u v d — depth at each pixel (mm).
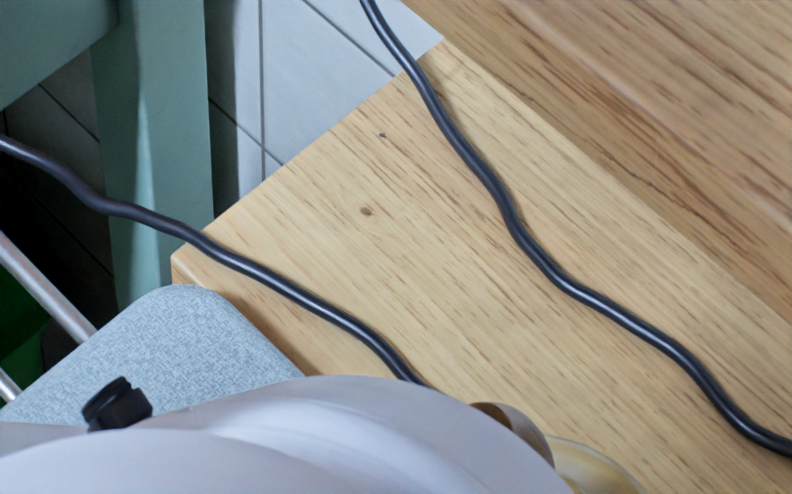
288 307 895
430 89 950
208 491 186
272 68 1214
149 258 1309
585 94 362
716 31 361
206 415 251
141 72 1176
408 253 911
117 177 1281
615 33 361
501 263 907
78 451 195
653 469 847
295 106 1217
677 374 873
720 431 857
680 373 874
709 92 353
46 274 1713
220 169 1343
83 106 1465
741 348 880
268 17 1186
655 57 358
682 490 841
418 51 1079
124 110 1219
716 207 349
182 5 1167
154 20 1155
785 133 348
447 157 942
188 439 207
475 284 901
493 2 370
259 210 926
